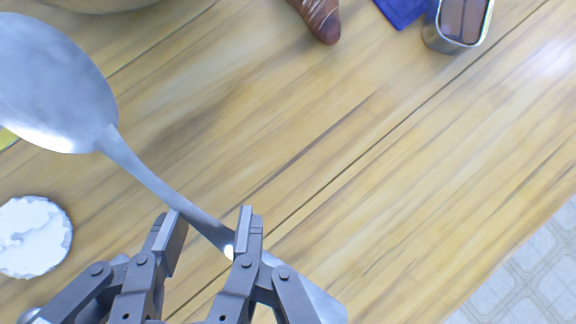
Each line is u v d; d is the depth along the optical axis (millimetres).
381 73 352
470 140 354
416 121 350
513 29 373
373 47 354
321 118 341
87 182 312
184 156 323
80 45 325
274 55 343
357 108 345
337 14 326
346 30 353
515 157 357
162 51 332
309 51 347
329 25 324
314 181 333
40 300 298
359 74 349
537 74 370
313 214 330
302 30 348
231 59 338
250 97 336
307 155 335
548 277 1166
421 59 358
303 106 340
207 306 311
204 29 338
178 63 332
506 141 358
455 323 1118
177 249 173
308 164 334
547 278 1165
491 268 342
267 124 335
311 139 337
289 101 339
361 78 349
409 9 357
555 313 1155
